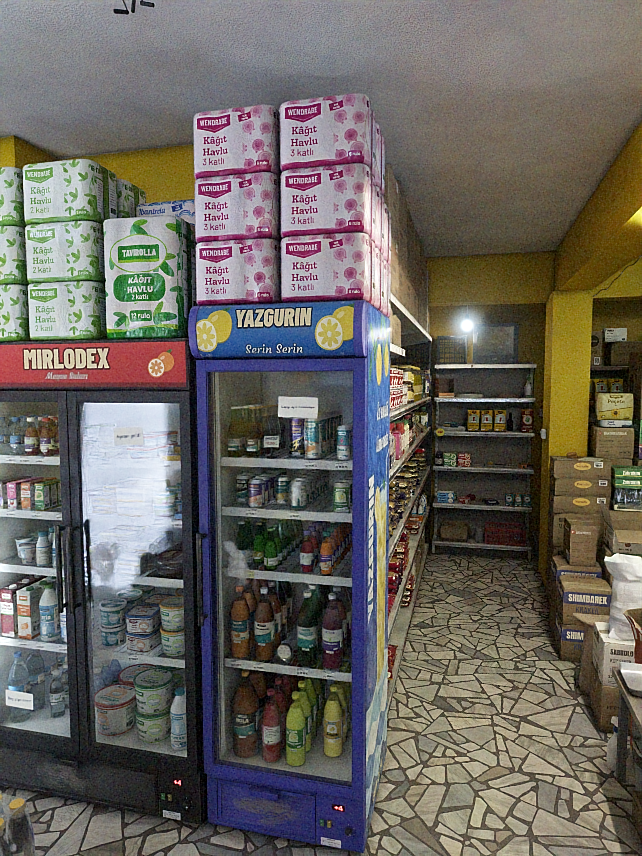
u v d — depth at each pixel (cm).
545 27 192.9
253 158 208.6
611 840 233.7
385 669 273.7
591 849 229.2
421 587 519.9
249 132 208.7
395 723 313.6
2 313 239.7
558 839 234.2
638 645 274.7
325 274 205.6
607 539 401.8
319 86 231.3
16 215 235.4
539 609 469.5
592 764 280.0
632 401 475.8
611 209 313.6
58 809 250.9
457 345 598.7
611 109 251.3
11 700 254.0
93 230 228.8
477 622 444.7
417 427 529.9
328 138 201.6
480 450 632.5
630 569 297.1
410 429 420.7
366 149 200.7
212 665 230.5
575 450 504.7
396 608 338.7
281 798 230.1
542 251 526.1
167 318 222.4
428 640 414.0
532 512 627.8
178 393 222.0
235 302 214.9
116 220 223.3
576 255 416.4
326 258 205.1
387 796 258.7
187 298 228.2
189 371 221.1
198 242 218.4
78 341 231.4
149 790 243.0
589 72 221.1
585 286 475.1
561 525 460.3
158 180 292.6
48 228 231.2
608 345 572.9
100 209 231.4
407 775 272.4
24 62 213.6
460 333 631.2
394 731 306.6
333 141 201.6
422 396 527.9
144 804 244.0
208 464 223.9
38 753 254.8
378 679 252.0
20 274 237.5
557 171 325.7
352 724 218.1
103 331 235.1
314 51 206.7
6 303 238.1
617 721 273.6
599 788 263.6
